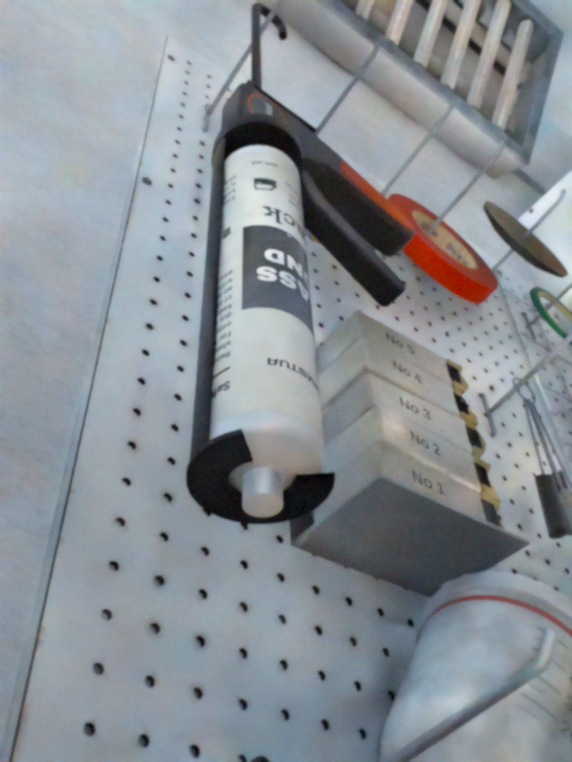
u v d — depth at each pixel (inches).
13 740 11.15
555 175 70.58
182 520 15.56
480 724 12.40
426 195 42.25
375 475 15.91
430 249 28.46
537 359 34.52
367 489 15.53
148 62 30.32
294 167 16.78
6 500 14.32
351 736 14.84
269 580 16.03
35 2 27.48
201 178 25.20
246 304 12.49
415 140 47.88
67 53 26.61
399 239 20.33
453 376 20.70
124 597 13.61
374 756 14.89
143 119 27.09
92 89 26.13
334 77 45.32
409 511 16.15
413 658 15.06
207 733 12.98
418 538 16.93
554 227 45.11
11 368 16.36
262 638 14.97
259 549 16.40
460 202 45.57
